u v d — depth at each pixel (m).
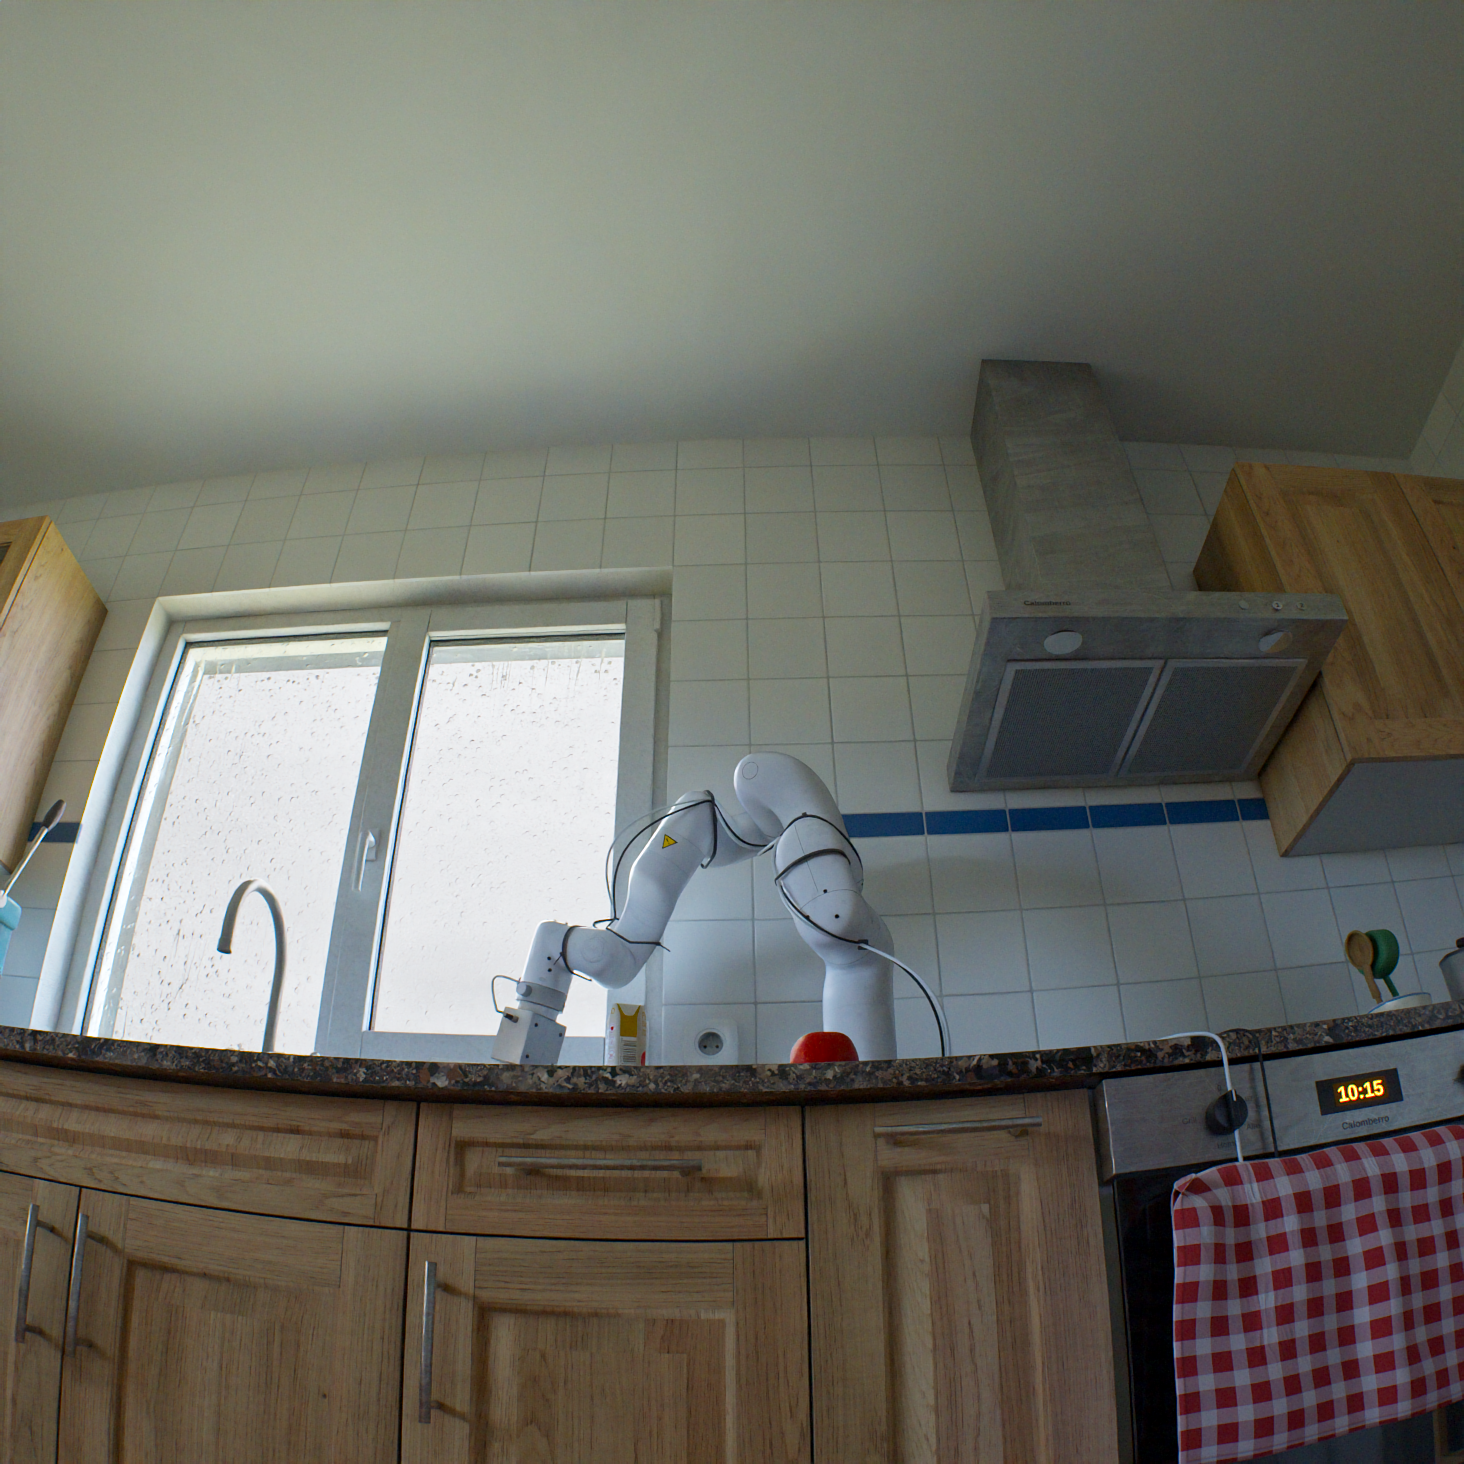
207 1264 0.993
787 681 2.127
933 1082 1.066
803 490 2.421
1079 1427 0.888
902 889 1.874
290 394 2.353
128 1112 1.092
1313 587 1.802
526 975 1.633
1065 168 1.910
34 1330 0.916
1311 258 2.025
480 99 1.785
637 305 2.209
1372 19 1.525
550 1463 0.889
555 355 2.312
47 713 2.056
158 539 2.438
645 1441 0.904
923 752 2.027
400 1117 1.095
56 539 2.075
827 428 2.500
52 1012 1.822
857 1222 1.025
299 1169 1.065
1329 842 1.833
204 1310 0.964
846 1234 1.019
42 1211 1.012
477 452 2.537
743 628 2.203
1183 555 2.294
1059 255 2.085
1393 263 2.002
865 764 2.017
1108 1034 1.708
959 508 2.380
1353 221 1.929
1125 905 1.837
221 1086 1.122
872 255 2.106
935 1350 0.947
